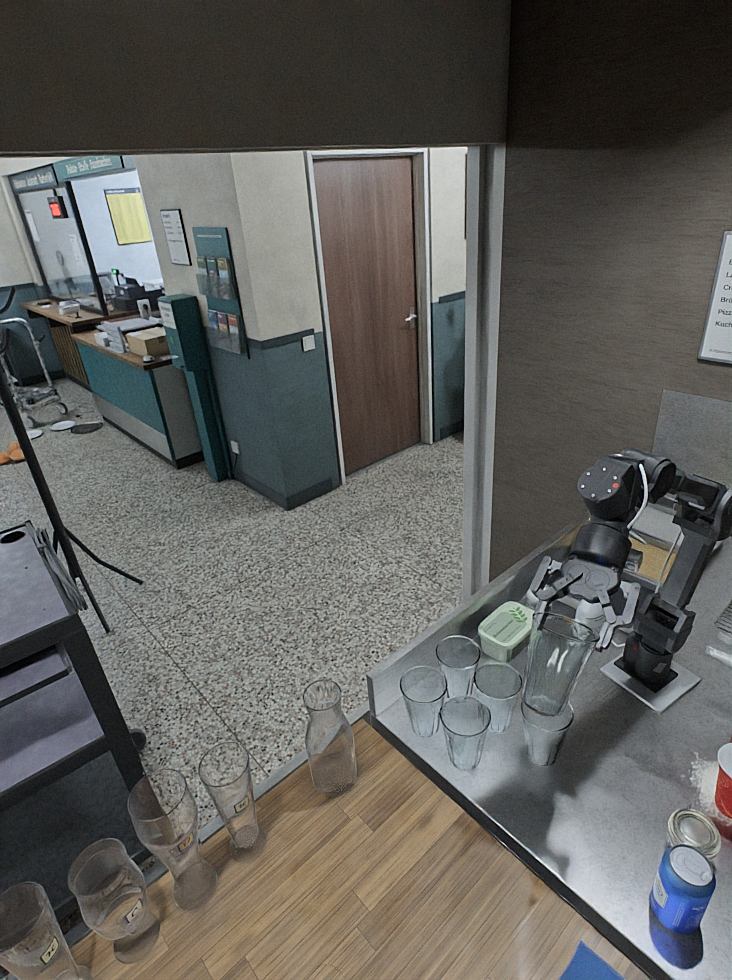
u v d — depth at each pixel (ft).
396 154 11.447
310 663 8.269
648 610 3.706
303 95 4.031
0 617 4.218
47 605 4.309
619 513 2.576
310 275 10.750
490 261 6.304
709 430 5.130
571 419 6.166
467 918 2.691
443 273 13.147
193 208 10.526
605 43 4.621
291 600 9.568
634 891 2.746
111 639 9.000
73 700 5.090
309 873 2.913
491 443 7.164
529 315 6.077
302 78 3.987
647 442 5.616
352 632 8.787
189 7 3.386
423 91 4.713
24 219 20.014
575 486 6.452
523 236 5.790
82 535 11.897
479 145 5.778
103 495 13.469
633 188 4.864
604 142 4.900
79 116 3.194
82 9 3.053
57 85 3.084
